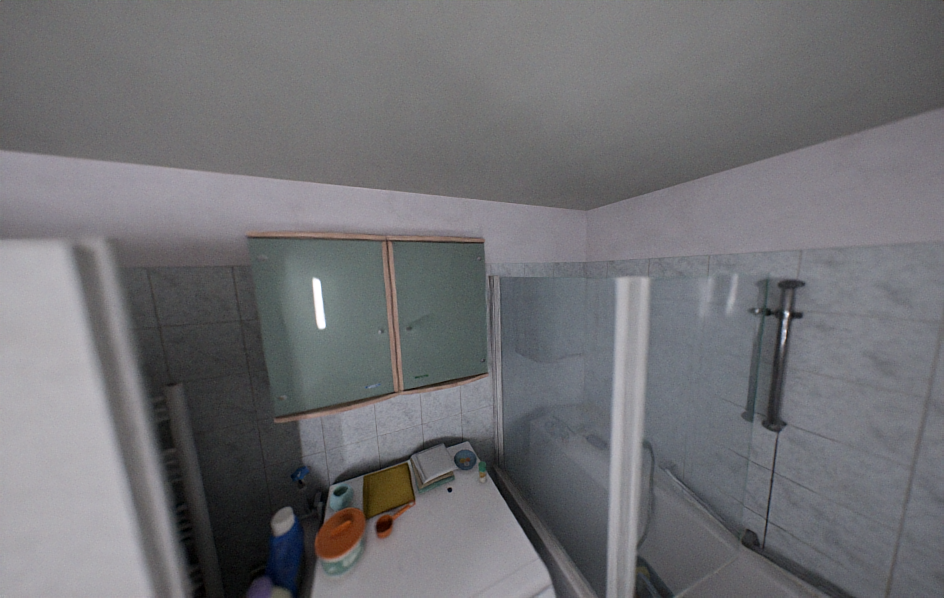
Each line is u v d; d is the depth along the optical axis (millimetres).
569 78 408
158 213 695
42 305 284
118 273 327
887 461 601
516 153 665
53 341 289
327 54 352
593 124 540
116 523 325
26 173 600
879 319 594
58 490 304
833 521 681
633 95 452
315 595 588
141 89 407
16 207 599
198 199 725
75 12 288
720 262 851
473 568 633
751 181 773
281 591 556
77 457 307
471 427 1174
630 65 385
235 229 765
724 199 833
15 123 485
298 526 706
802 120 546
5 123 484
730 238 828
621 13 306
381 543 698
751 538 820
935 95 475
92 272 309
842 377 648
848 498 656
